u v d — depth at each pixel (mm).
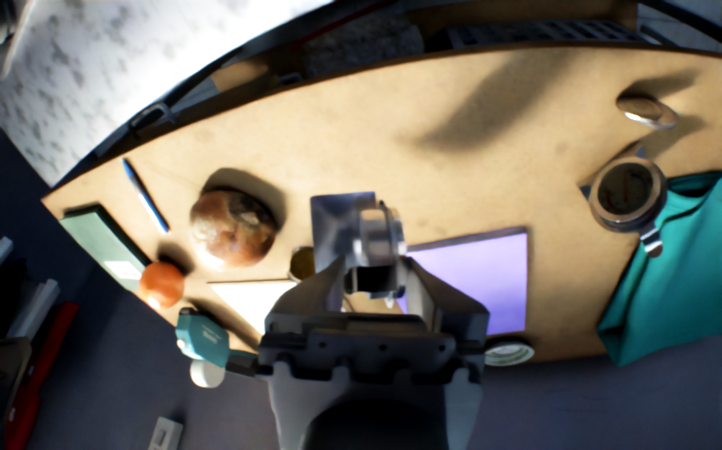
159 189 336
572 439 442
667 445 341
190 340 521
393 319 113
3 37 141
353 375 102
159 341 908
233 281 467
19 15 139
